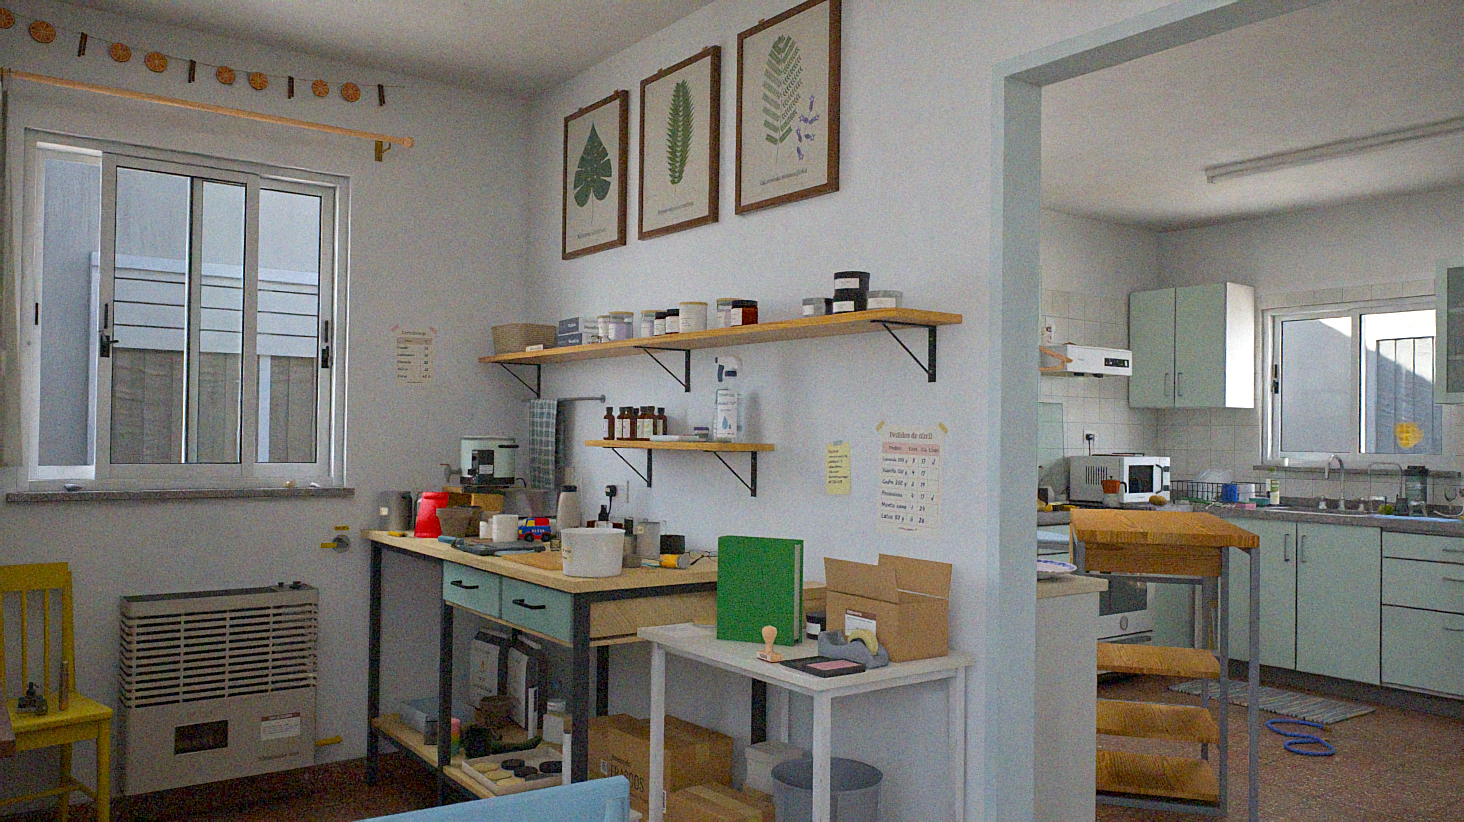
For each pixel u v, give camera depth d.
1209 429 6.521
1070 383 6.280
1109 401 6.502
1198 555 3.697
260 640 3.507
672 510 3.386
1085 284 6.366
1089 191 5.681
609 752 3.053
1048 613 2.765
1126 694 5.373
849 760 2.437
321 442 3.865
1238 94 4.061
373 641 3.827
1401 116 4.305
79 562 3.361
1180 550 3.713
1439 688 4.987
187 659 3.408
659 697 2.634
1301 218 6.106
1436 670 4.999
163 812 3.486
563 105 4.029
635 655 3.545
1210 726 3.816
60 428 5.039
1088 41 2.188
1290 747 4.428
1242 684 5.580
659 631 2.602
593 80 3.848
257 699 3.501
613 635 2.756
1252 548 3.126
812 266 2.869
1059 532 5.294
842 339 2.769
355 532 3.860
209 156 3.611
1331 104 4.165
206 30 3.556
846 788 2.431
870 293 2.469
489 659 3.892
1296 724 4.847
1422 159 4.950
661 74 3.442
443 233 4.055
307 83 3.767
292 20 3.458
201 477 3.599
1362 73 3.811
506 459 3.890
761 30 3.031
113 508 3.415
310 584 3.769
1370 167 5.106
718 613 2.516
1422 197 5.612
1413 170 5.151
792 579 2.446
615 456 3.674
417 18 3.426
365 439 3.882
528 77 3.981
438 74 3.962
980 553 2.393
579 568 2.649
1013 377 2.374
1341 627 5.337
